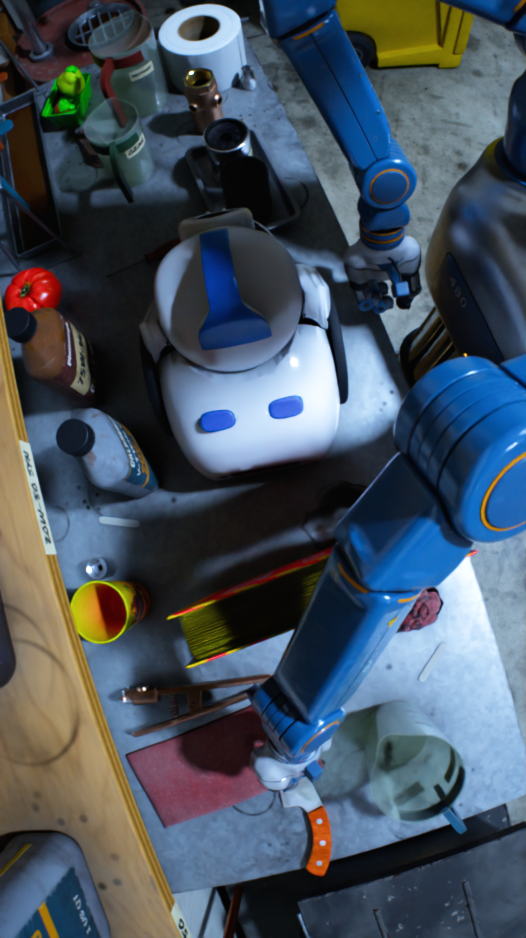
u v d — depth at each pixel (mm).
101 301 846
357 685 439
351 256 669
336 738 721
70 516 803
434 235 702
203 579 771
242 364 597
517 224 549
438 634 727
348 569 361
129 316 837
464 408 301
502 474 283
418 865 681
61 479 812
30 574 350
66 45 1073
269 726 471
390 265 658
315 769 547
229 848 712
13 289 795
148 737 747
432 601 701
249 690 620
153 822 728
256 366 623
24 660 342
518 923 639
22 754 333
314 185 839
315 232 826
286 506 773
